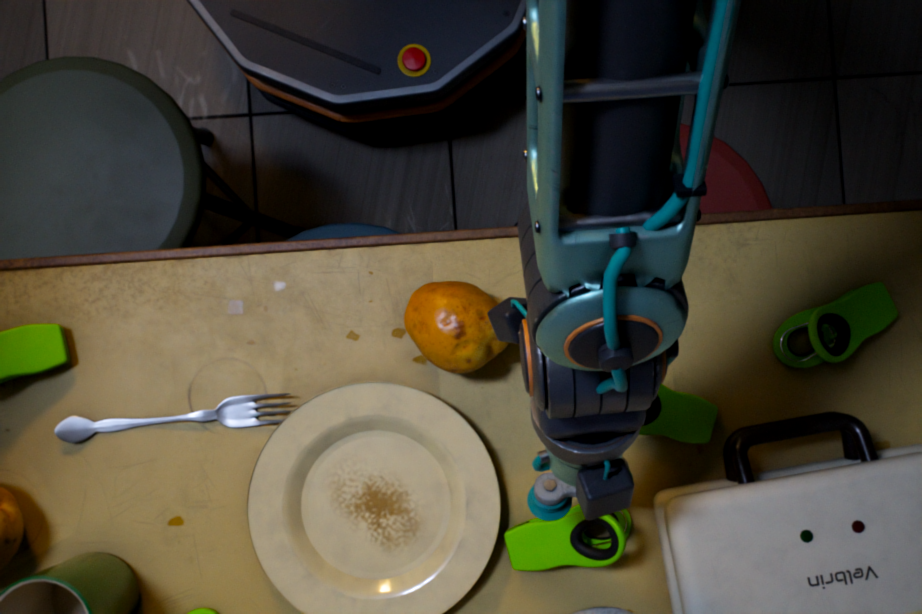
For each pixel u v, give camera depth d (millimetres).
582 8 291
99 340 741
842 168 1517
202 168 1037
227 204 1195
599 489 538
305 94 1249
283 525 725
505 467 745
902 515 661
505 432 745
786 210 754
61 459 738
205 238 1493
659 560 745
